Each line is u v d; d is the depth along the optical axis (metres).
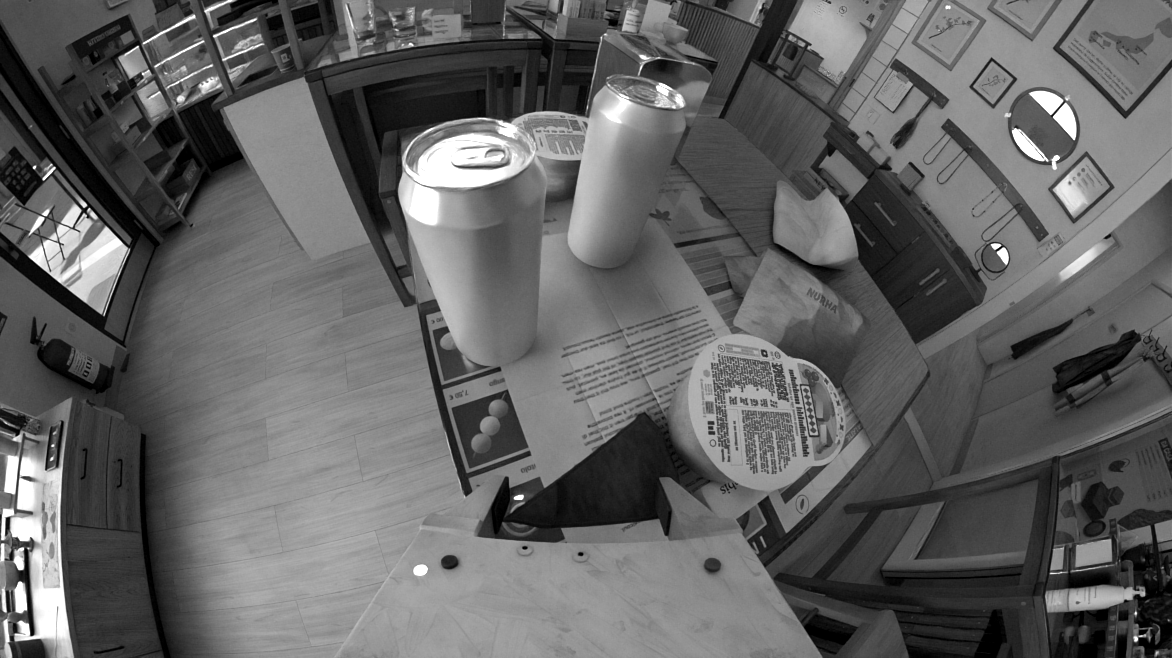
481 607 0.077
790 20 3.840
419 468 1.072
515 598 0.082
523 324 0.198
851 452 0.266
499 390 0.237
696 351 0.277
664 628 0.072
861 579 1.093
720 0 3.637
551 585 0.089
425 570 0.088
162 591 0.442
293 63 0.673
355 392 1.144
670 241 0.339
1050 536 0.250
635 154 0.190
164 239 1.180
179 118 1.015
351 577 0.817
